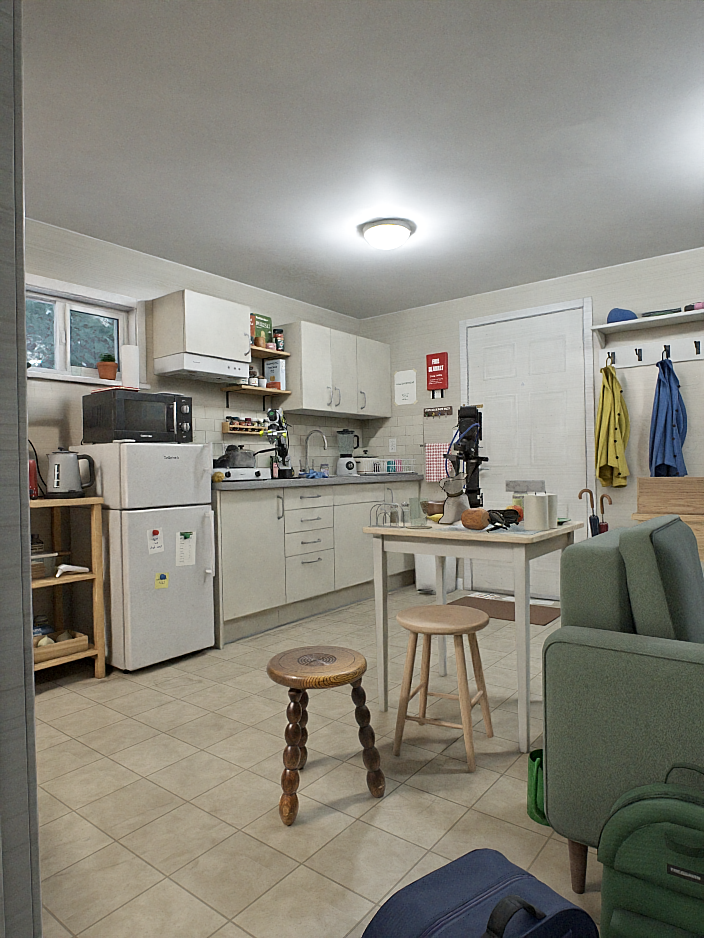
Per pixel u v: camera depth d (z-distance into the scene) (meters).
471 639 2.055
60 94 1.997
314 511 3.791
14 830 0.557
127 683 2.691
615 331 3.834
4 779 0.551
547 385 4.160
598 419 3.776
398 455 4.940
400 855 1.457
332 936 1.205
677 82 1.997
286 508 3.588
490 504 4.441
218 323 3.519
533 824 1.571
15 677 0.561
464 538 2.040
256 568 3.385
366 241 3.386
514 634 3.350
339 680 1.607
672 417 3.530
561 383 4.099
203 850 1.490
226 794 1.750
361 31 1.740
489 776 1.822
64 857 1.469
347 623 3.665
